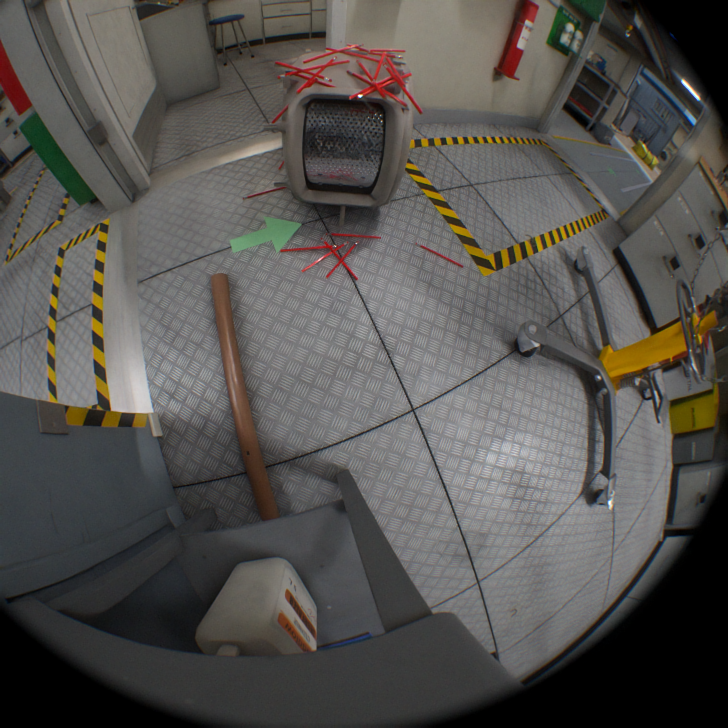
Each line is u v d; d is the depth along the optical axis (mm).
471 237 899
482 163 1107
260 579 266
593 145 1557
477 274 835
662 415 312
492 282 823
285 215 933
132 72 818
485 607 343
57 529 166
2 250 966
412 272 836
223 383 698
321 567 340
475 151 1150
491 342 736
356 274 833
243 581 262
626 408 576
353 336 753
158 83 1220
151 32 881
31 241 962
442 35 729
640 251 687
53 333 744
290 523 383
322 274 833
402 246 877
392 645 56
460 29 689
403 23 671
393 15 632
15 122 1172
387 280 824
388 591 125
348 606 292
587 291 810
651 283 647
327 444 634
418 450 619
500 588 371
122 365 704
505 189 1032
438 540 500
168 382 694
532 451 583
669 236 463
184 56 1160
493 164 1112
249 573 289
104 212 991
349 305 791
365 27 681
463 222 930
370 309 785
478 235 906
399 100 464
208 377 704
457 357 721
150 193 1018
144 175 984
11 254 938
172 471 588
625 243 779
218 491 574
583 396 634
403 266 845
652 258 612
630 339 704
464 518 522
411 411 670
